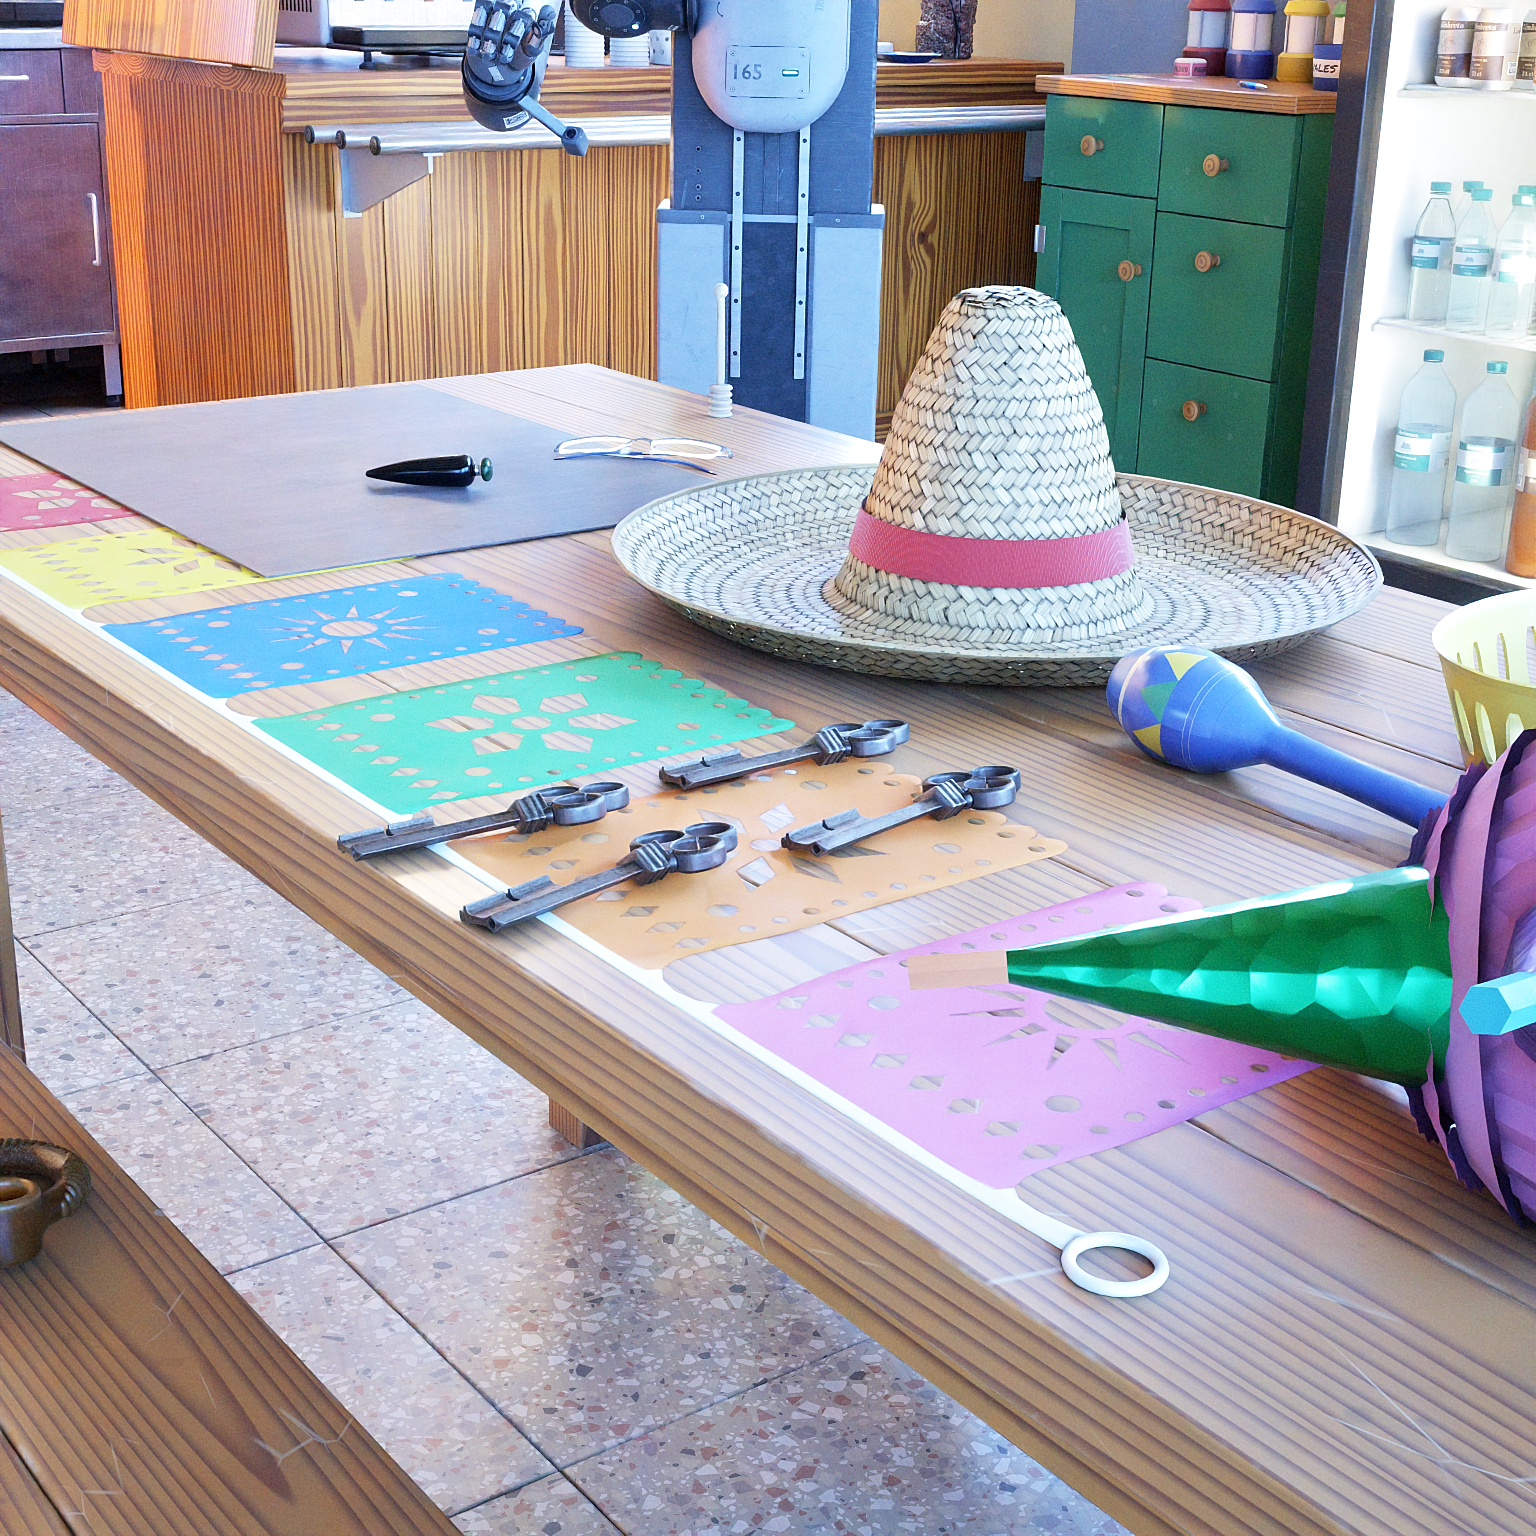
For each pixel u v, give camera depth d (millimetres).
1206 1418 611
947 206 4782
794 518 1570
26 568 1402
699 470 1708
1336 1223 707
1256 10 4254
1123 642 1295
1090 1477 744
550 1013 858
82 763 3229
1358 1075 801
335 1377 1861
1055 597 1299
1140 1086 789
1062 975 692
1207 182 4009
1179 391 4156
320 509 1553
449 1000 1064
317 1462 1044
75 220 5463
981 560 1292
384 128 3846
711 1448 1783
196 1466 1039
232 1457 1046
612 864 970
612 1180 2169
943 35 4814
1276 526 1470
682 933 903
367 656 1245
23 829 2986
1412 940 671
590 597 1369
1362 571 1354
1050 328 1301
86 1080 2334
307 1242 2053
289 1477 1033
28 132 5338
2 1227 1175
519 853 979
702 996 850
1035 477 1291
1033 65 4771
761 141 2553
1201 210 4032
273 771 1071
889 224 4700
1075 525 1303
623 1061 820
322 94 3849
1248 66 4287
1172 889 958
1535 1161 656
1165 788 1074
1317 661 1275
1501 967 650
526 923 910
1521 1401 621
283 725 1132
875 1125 759
